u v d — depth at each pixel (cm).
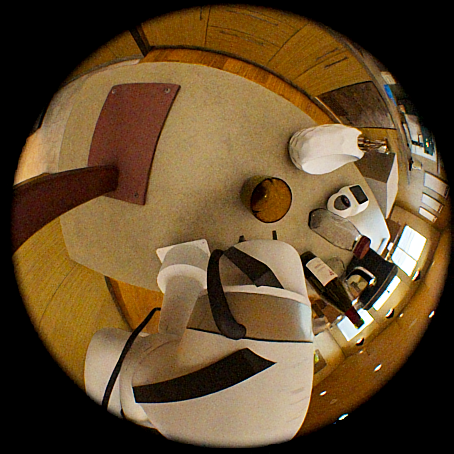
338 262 49.9
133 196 21.5
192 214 27.0
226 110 19.3
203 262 26.5
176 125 18.8
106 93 9.6
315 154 16.4
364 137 9.8
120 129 15.1
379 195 61.9
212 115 19.3
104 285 115.6
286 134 23.1
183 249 27.1
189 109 17.9
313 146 16.0
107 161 17.0
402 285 132.3
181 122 18.8
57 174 5.2
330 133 13.3
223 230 30.0
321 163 22.1
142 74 10.6
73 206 8.8
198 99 17.2
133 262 28.8
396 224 119.5
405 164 46.1
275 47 30.3
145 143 18.0
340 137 12.5
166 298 18.4
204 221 28.2
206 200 26.3
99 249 24.9
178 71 12.8
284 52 33.0
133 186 20.7
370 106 34.8
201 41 31.0
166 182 23.1
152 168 21.3
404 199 142.9
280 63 48.0
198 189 25.1
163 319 14.8
